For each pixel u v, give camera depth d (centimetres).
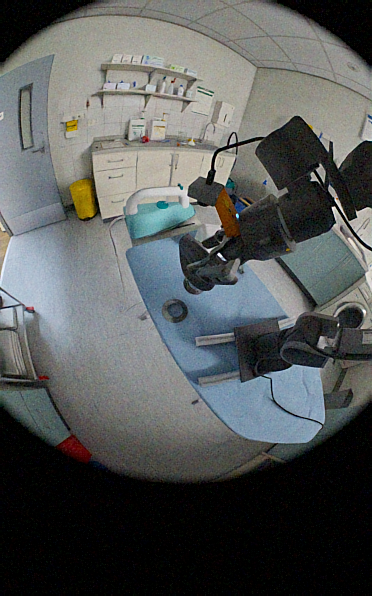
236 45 62.8
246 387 17.7
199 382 18.4
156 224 44.8
